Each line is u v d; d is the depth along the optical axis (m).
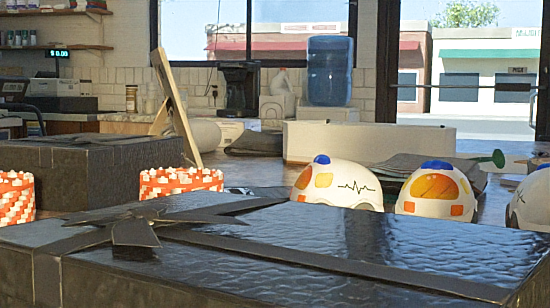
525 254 0.286
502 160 1.318
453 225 0.347
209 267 0.256
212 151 1.594
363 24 3.721
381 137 1.192
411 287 0.234
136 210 0.326
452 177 0.678
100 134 1.003
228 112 3.659
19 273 0.288
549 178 0.653
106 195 0.804
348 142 1.232
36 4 4.207
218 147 1.709
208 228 0.329
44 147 0.776
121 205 0.391
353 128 1.223
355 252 0.285
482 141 2.092
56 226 0.328
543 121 3.632
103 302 0.259
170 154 0.954
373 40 3.714
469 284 0.238
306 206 0.398
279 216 0.364
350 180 0.713
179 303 0.236
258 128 1.842
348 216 0.367
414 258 0.276
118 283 0.253
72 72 4.342
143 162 0.886
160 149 0.924
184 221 0.323
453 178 0.678
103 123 3.746
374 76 3.737
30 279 0.284
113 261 0.263
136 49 4.176
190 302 0.233
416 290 0.231
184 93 3.998
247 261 0.266
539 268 0.268
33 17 4.384
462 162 0.991
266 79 3.934
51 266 0.274
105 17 4.219
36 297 0.282
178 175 0.735
